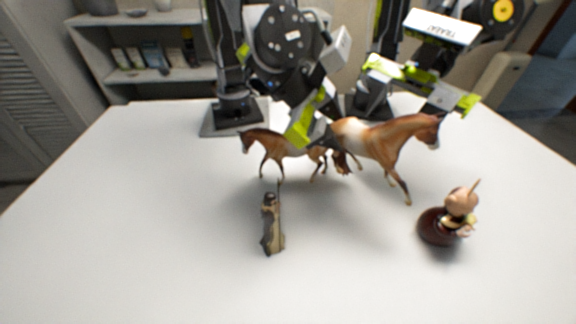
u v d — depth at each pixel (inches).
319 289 13.42
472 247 15.41
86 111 48.35
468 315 12.48
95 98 51.20
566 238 15.94
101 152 22.71
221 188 19.25
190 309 12.64
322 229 16.39
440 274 14.09
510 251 15.21
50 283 13.61
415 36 12.67
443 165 21.49
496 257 14.90
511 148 23.46
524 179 20.18
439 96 13.60
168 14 44.64
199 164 21.46
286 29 9.69
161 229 16.33
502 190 19.21
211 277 13.90
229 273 14.08
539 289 13.47
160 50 49.83
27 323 12.12
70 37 45.63
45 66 39.96
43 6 40.35
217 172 20.67
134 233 16.09
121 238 15.80
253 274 14.04
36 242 15.55
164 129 25.78
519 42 64.24
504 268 14.38
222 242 15.61
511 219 17.08
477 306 12.80
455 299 13.06
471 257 14.90
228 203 18.08
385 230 16.35
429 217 14.76
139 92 60.40
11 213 17.29
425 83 14.02
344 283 13.68
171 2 49.34
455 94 13.28
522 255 15.01
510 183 19.81
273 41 9.54
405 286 13.57
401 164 21.57
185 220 16.90
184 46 54.13
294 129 11.27
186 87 60.89
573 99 87.98
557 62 130.42
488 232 16.26
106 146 23.43
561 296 13.20
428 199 18.46
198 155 22.43
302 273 14.10
